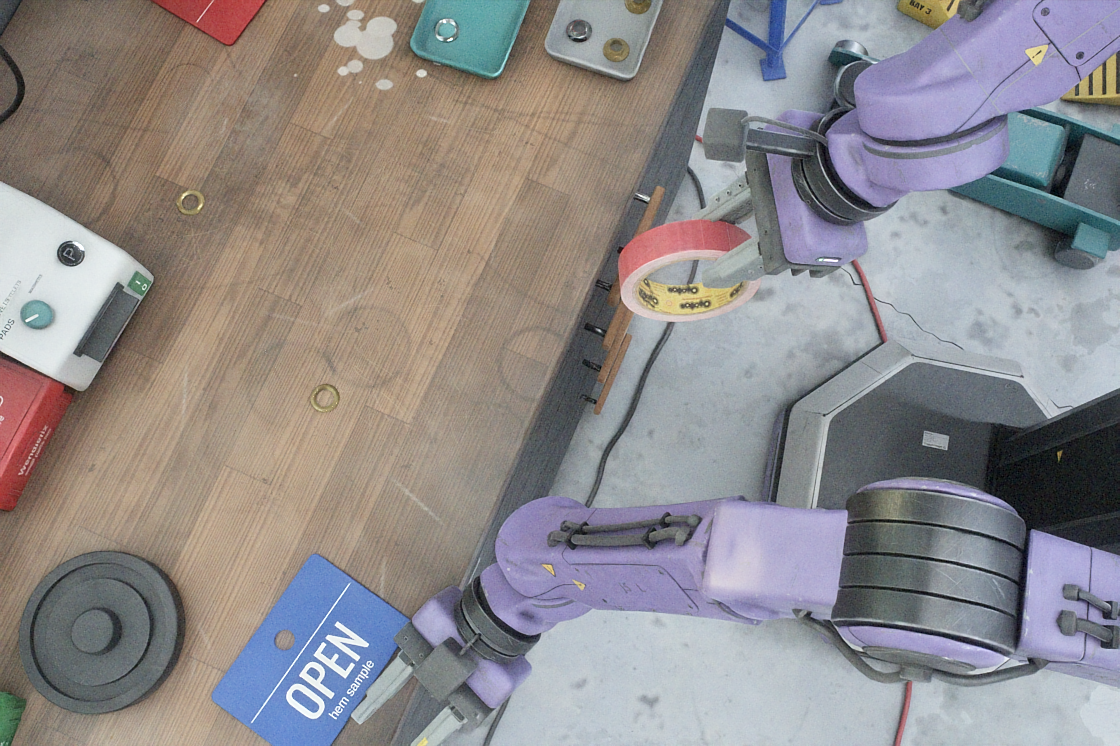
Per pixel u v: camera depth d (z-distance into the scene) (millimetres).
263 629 997
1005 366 1802
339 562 1013
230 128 1106
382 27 1131
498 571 886
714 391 2020
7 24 1134
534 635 899
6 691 987
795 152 679
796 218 709
